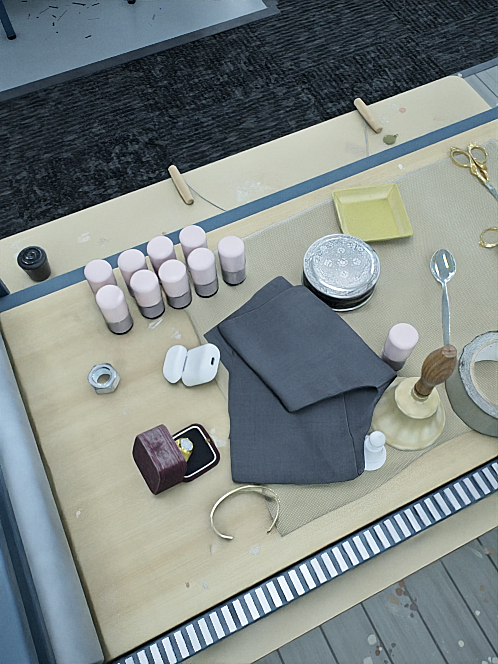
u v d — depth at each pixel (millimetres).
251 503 583
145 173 1790
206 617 545
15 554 459
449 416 622
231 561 558
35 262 744
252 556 560
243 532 570
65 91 1962
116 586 549
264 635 582
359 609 1223
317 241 687
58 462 604
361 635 1200
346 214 743
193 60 2029
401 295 693
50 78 1989
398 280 703
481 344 605
